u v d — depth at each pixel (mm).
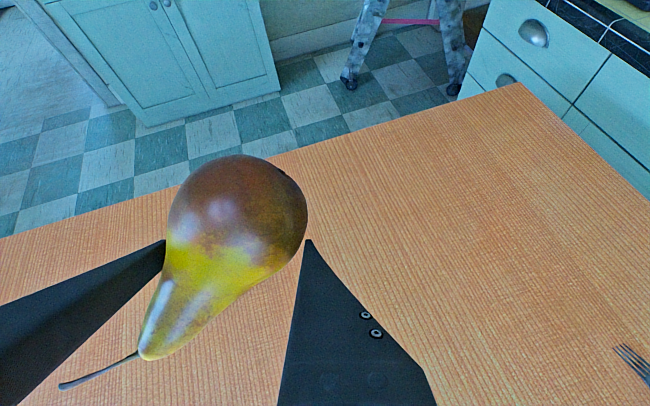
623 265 413
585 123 718
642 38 541
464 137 553
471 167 518
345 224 482
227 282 146
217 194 133
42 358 93
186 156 1728
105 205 1596
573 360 361
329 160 553
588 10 606
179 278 144
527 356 368
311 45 2103
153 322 148
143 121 1838
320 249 464
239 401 369
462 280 421
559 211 462
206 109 1905
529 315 391
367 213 489
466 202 484
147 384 388
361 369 75
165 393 381
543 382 353
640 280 401
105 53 1466
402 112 1761
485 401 348
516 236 447
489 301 404
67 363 409
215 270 141
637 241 428
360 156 551
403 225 472
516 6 797
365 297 421
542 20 740
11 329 90
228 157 148
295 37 2026
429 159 534
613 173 488
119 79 1575
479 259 434
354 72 1835
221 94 1822
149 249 153
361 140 571
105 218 529
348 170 537
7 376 83
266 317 418
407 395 68
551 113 565
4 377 82
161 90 1697
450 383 360
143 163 1729
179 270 143
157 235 502
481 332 385
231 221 132
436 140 556
